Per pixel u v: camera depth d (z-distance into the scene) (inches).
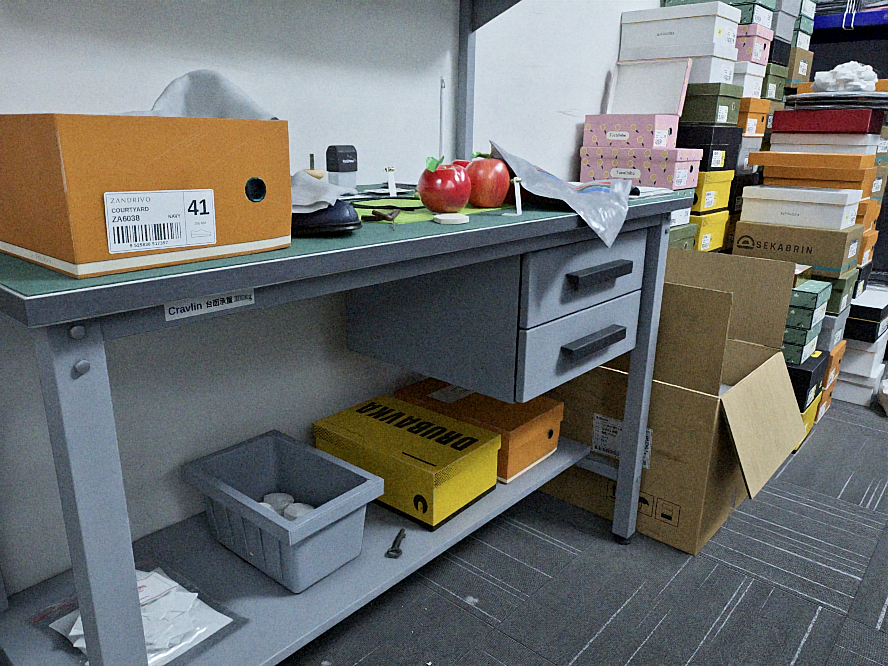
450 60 62.64
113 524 22.78
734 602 53.46
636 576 56.41
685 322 55.05
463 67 62.54
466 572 56.56
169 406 48.19
